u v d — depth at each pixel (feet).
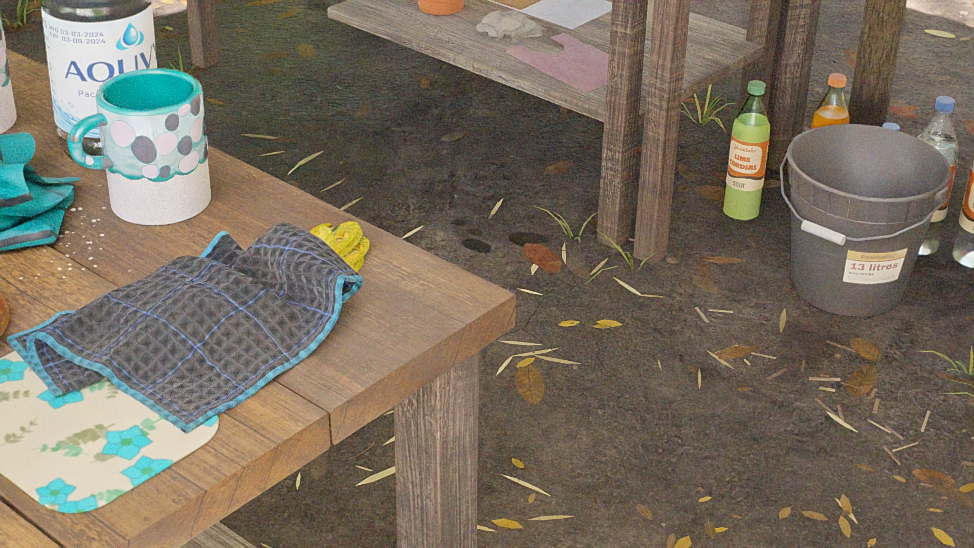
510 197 9.870
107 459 2.940
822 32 12.383
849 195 8.167
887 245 8.368
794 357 8.356
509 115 10.923
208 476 2.916
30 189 3.621
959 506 7.289
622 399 7.994
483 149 10.452
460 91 11.260
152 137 3.598
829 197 8.264
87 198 3.852
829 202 8.291
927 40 12.288
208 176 3.811
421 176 10.097
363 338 3.332
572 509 7.228
